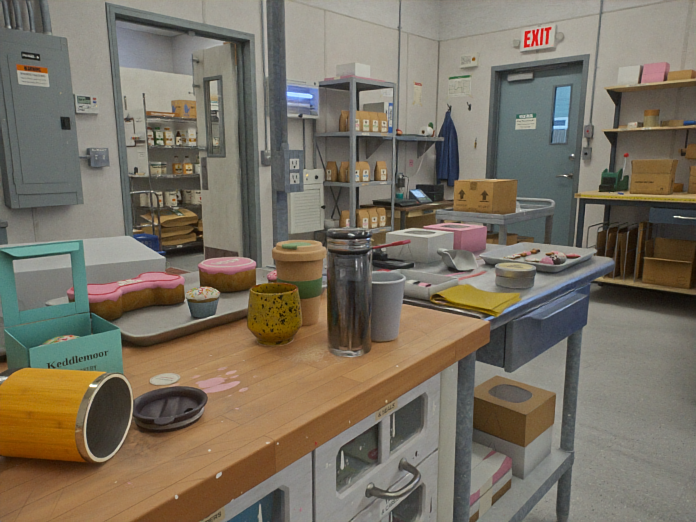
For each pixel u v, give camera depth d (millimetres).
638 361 3263
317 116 4606
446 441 944
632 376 3043
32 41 2976
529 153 5589
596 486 2041
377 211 4907
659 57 4640
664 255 4442
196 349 832
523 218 3276
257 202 4376
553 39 5136
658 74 4352
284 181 1462
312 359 789
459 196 3315
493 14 5539
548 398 1680
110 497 476
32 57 2979
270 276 1129
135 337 821
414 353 813
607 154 5003
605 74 4927
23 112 2977
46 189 3107
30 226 3185
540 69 5355
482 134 5792
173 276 1100
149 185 6175
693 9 4448
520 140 5633
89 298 950
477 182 3221
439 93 6070
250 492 584
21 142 2987
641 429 2462
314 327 936
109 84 3417
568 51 5109
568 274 1444
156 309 1044
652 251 4472
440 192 5688
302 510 657
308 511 666
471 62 5710
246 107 4271
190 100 6592
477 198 3236
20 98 2959
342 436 703
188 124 6960
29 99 2991
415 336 889
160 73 6604
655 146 4744
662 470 2149
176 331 871
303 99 4616
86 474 510
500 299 1155
